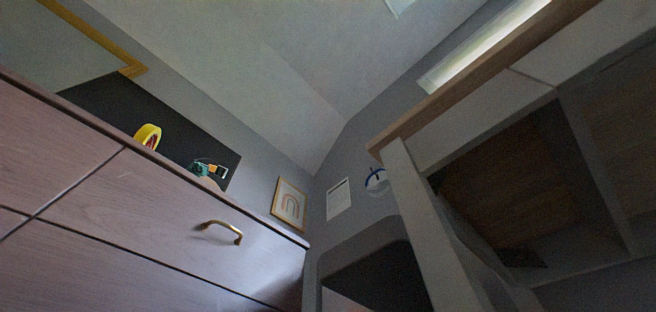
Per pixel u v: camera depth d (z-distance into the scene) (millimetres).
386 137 494
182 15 1630
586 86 329
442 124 444
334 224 1541
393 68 2049
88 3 1405
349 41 1922
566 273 618
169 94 1449
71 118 527
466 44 1552
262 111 1925
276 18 1824
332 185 1844
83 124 537
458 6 1788
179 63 1627
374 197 1414
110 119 1020
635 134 390
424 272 293
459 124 413
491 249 683
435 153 415
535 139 499
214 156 1333
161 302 453
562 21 375
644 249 560
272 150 1929
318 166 2198
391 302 760
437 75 1603
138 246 477
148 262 474
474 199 602
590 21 351
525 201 608
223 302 532
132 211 505
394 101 1906
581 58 327
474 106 412
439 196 541
